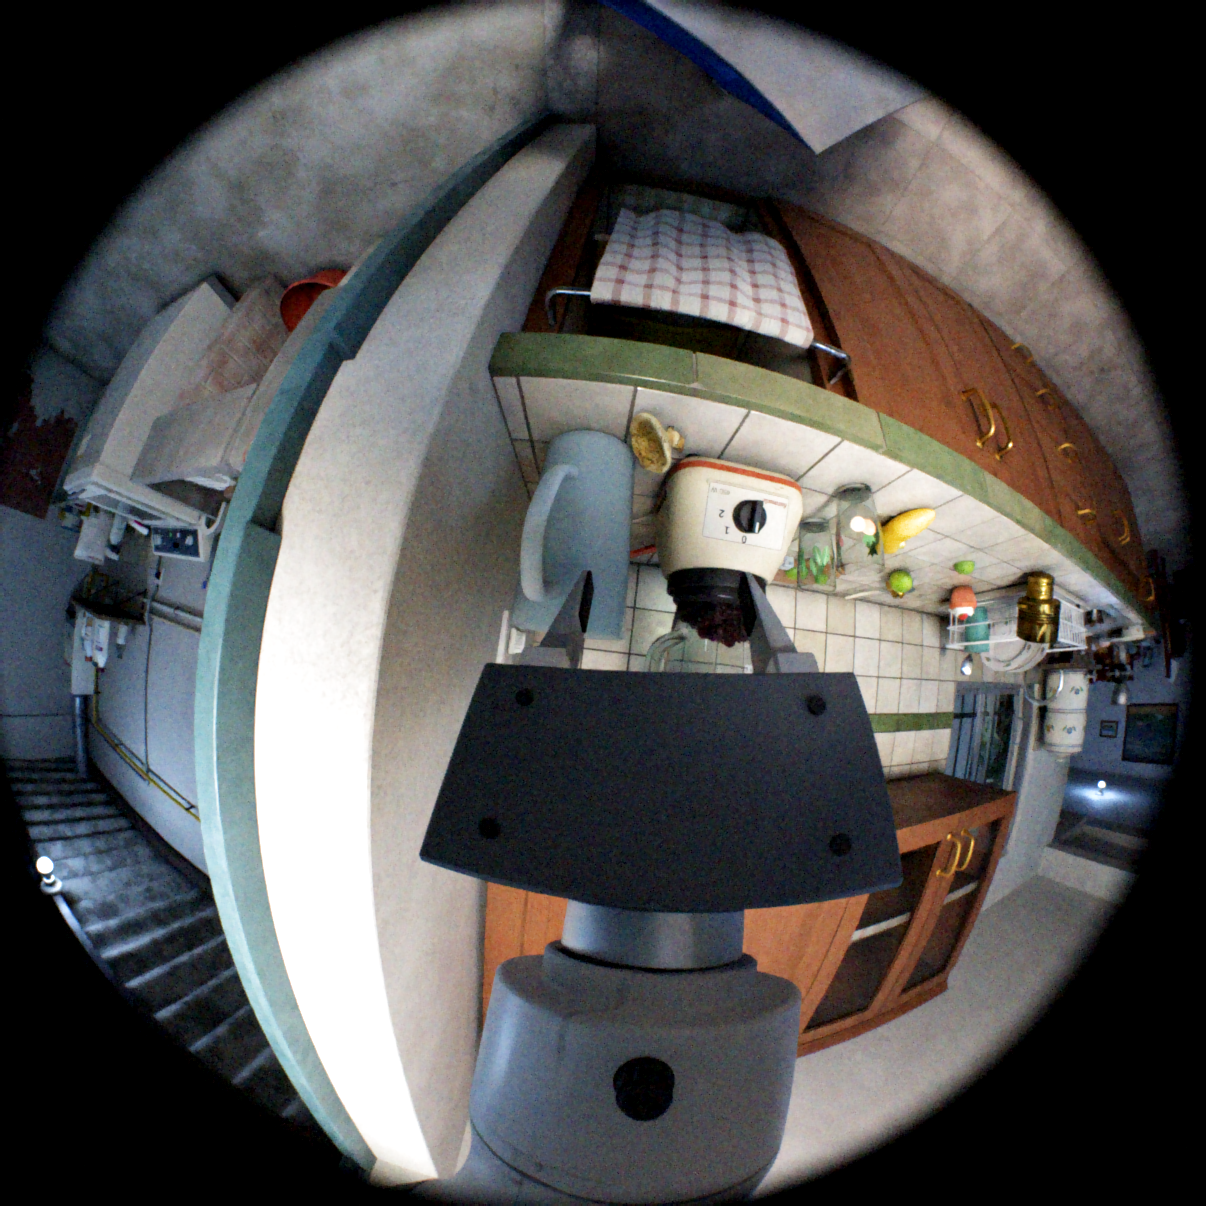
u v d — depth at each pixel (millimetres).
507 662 526
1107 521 329
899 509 367
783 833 72
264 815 164
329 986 140
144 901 432
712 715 100
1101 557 300
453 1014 284
